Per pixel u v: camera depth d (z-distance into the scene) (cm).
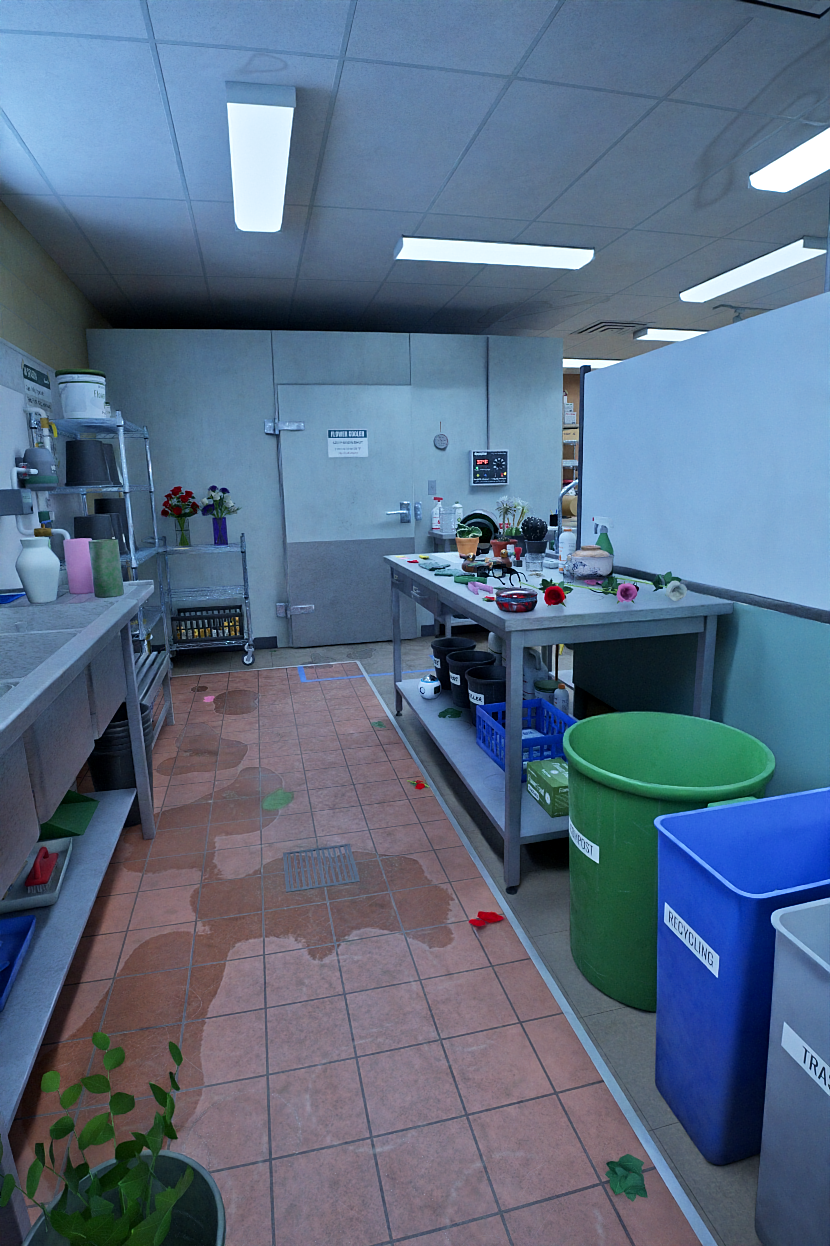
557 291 486.7
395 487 516.9
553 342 532.3
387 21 192.5
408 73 219.1
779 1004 95.4
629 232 369.9
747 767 164.8
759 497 190.3
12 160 264.8
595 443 281.1
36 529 277.2
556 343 533.0
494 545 309.7
